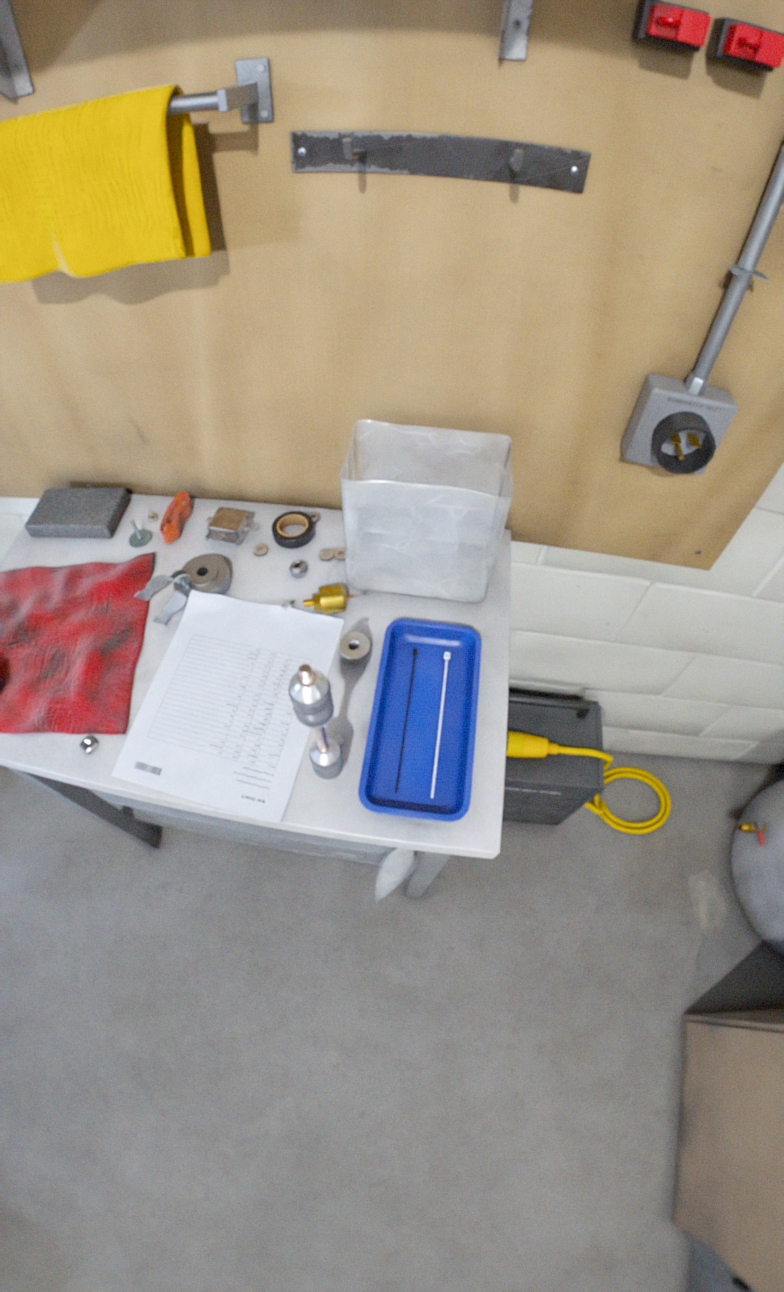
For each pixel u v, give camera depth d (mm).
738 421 589
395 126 391
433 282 522
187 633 707
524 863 1348
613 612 983
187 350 625
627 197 410
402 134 394
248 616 723
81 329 603
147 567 757
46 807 1390
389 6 302
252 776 603
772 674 1075
